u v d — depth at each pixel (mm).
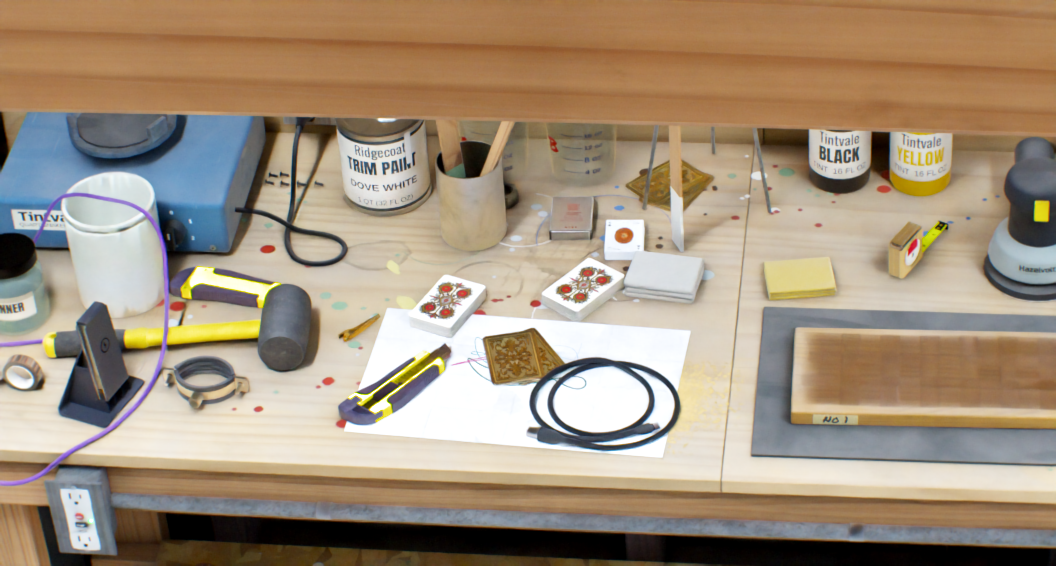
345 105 543
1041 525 3110
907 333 3235
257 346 3315
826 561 4131
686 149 3578
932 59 520
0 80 548
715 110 533
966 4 512
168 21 535
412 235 3467
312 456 3158
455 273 3404
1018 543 3102
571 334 3301
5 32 541
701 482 3097
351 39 533
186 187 3427
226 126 3524
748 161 3551
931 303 3312
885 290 3335
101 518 3207
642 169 3549
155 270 3358
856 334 3239
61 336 3308
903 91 525
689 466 3113
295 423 3204
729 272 3378
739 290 3351
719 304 3331
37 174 3466
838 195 3485
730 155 3563
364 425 3194
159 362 3280
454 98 539
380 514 3188
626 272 3388
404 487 3185
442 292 3350
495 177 3385
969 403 3134
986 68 520
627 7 521
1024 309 3293
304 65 538
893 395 3151
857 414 3133
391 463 3143
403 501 3198
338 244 3461
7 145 3864
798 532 3130
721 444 3138
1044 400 3130
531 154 3587
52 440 3202
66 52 542
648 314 3324
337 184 3559
